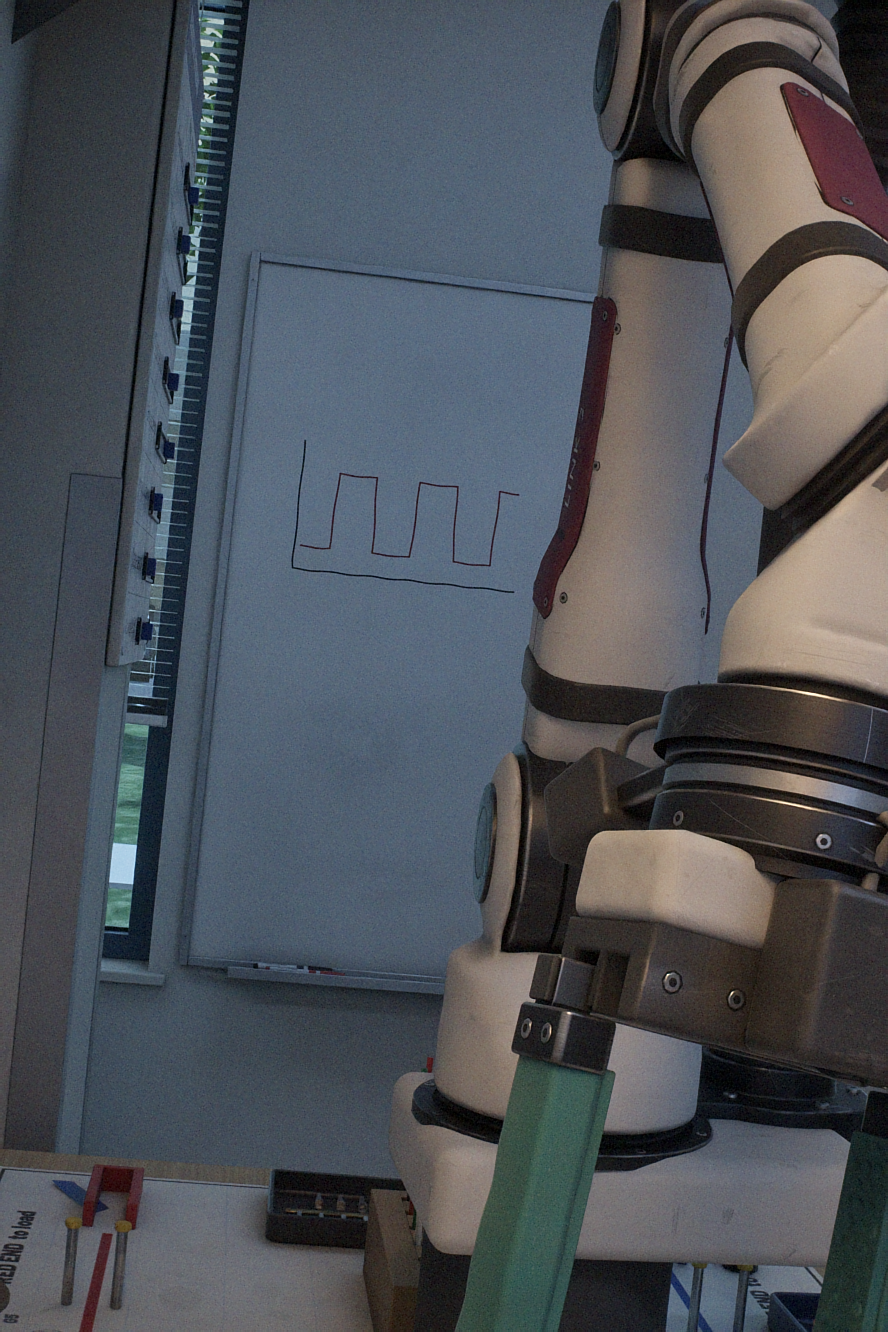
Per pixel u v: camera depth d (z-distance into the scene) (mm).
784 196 440
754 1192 634
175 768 2942
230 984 2955
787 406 372
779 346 398
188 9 1212
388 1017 2986
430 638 2977
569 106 3009
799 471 378
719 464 3044
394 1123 712
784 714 349
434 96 2982
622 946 348
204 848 2937
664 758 397
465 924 2988
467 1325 339
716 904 344
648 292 617
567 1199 337
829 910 330
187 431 3029
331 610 2958
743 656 373
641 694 646
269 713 2947
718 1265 1062
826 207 431
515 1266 331
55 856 1199
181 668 2942
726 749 357
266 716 2947
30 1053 1199
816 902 334
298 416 2949
